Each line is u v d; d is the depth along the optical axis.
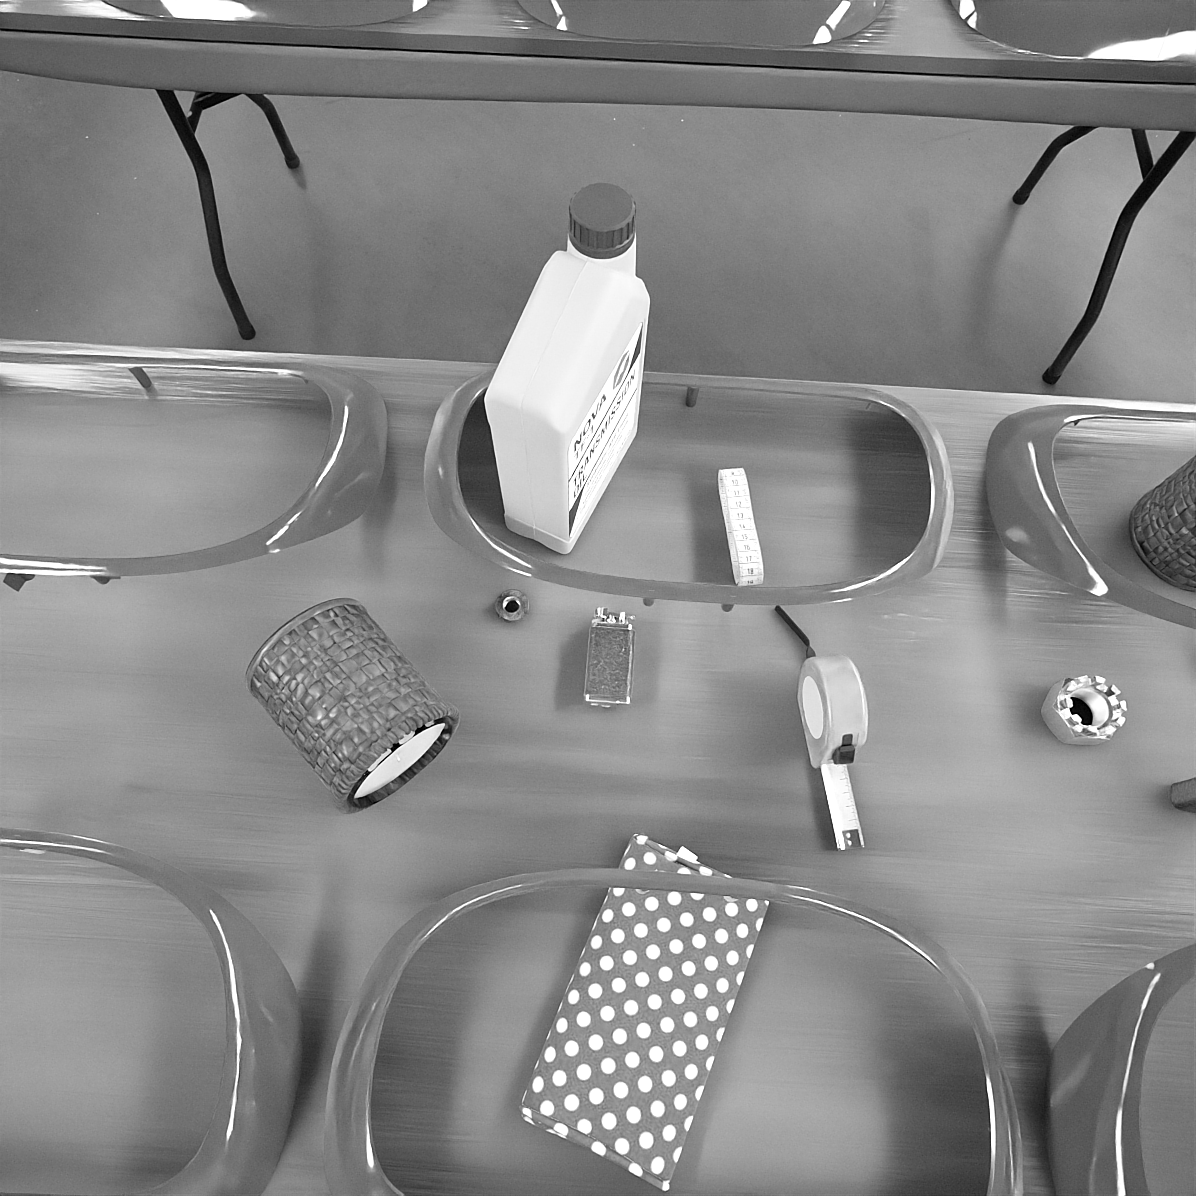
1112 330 1.738
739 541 0.694
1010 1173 0.526
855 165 1.908
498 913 0.614
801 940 0.607
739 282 1.784
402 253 1.815
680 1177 0.554
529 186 1.885
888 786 0.647
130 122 1.962
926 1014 0.589
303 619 0.589
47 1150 0.561
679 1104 0.554
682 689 0.675
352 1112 0.537
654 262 1.804
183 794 0.646
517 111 1.972
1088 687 0.652
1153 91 0.964
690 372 1.700
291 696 0.578
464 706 0.671
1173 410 0.771
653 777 0.650
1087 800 0.642
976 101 0.991
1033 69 0.949
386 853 0.630
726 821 0.638
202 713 0.669
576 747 0.658
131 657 0.686
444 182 1.890
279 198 1.874
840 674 0.607
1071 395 1.679
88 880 0.623
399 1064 0.578
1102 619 0.696
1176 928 0.609
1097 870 0.623
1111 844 0.630
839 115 1.966
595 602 0.703
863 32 0.959
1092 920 0.611
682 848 0.610
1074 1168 0.543
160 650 0.688
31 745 0.660
